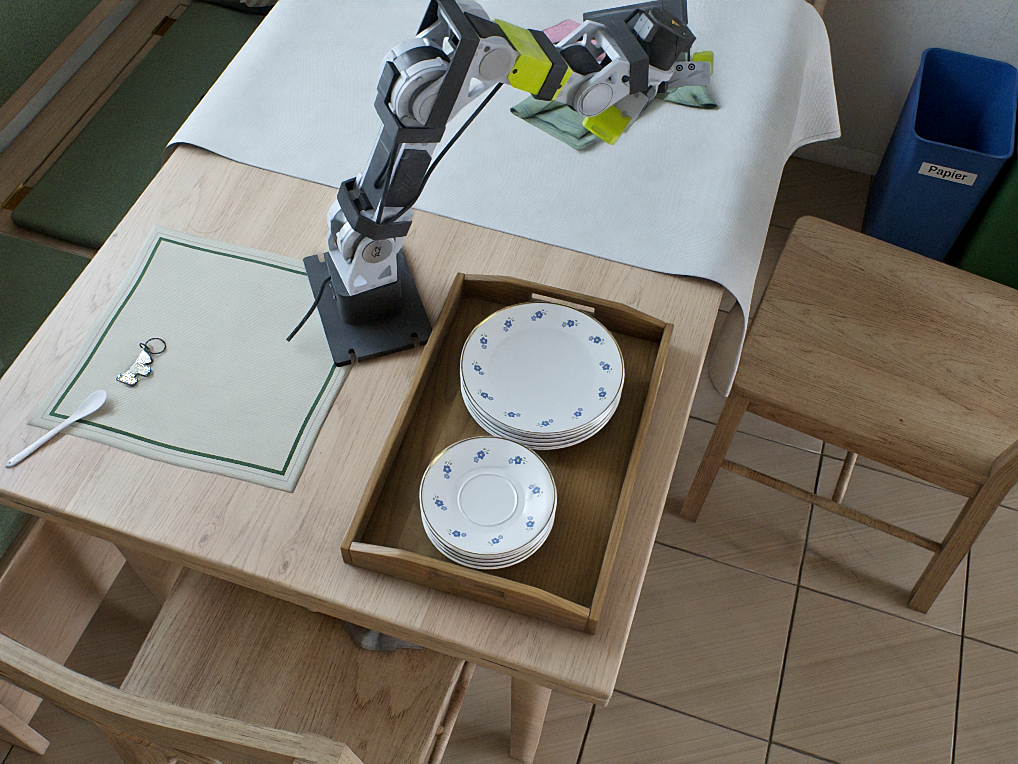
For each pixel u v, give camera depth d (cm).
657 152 145.2
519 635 104.1
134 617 182.1
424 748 126.2
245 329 125.6
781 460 204.2
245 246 133.4
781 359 161.9
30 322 161.1
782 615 185.4
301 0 161.1
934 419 156.0
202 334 125.0
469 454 109.4
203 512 111.2
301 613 135.7
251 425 117.6
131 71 201.7
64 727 170.9
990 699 177.5
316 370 122.3
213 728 81.6
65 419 117.5
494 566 104.5
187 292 128.7
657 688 177.2
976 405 157.7
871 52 227.1
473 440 109.9
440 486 107.3
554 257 133.7
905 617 185.9
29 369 121.4
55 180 179.1
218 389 120.4
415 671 131.6
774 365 161.1
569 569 107.4
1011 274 222.7
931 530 196.1
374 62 155.1
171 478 113.5
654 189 141.0
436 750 150.0
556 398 114.8
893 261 174.4
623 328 124.6
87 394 119.5
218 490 112.7
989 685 178.9
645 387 121.0
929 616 186.0
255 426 117.6
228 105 146.9
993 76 219.2
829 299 169.2
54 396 119.2
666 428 118.9
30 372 121.2
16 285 165.3
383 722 127.8
